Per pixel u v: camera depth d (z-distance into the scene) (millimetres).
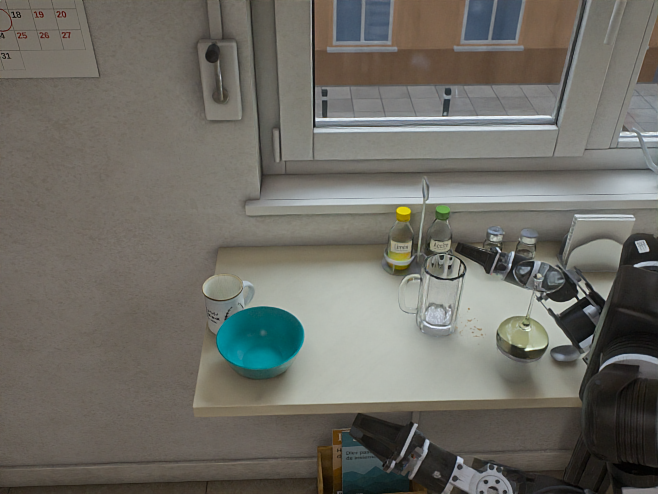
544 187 1418
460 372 1154
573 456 1036
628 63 1323
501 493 813
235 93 1192
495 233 1343
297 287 1336
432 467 831
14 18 1119
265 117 1366
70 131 1259
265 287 1335
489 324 1252
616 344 799
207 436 1864
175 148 1291
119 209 1374
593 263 1370
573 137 1401
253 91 1262
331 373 1150
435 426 1877
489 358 1181
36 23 1125
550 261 1410
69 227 1398
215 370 1154
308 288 1333
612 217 1328
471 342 1213
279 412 1105
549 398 1110
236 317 1176
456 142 1397
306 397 1107
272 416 1820
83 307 1541
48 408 1762
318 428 1861
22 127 1250
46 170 1310
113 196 1354
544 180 1442
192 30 1148
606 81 1345
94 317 1562
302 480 1981
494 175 1458
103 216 1384
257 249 1438
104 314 1558
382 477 1879
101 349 1630
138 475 1945
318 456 1836
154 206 1373
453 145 1402
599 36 1265
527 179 1445
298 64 1277
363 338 1220
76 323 1572
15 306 1531
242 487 1961
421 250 1392
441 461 835
